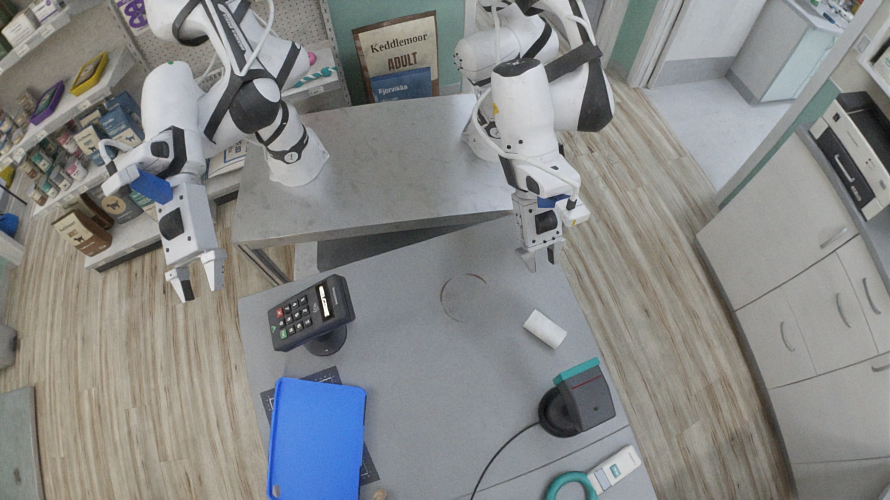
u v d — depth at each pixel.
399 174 1.040
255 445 1.283
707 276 1.587
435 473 0.635
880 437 0.614
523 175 0.529
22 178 1.996
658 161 1.886
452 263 0.821
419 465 0.642
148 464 1.194
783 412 1.130
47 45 0.809
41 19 0.611
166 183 0.393
